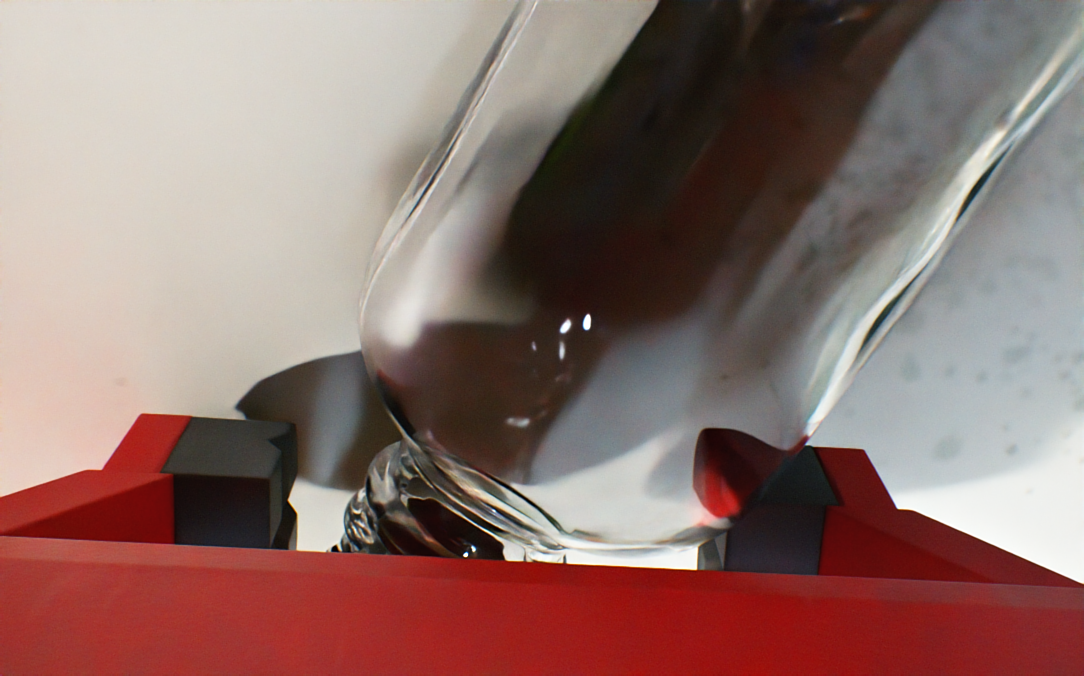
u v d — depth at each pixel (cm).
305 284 15.1
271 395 15.7
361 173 14.6
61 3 13.2
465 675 8.7
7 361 14.9
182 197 14.4
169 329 15.1
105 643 8.8
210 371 15.4
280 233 14.8
